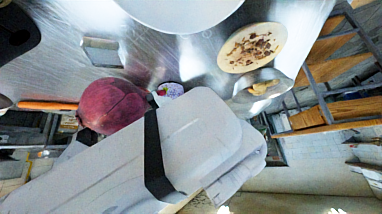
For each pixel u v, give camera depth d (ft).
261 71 0.949
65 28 0.570
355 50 5.325
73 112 1.533
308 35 0.769
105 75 0.922
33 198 0.283
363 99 2.763
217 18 0.321
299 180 14.276
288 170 14.933
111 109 0.401
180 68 0.941
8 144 4.267
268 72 0.925
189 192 0.285
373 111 2.662
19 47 0.515
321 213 10.108
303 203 11.920
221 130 0.286
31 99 1.131
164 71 0.954
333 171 13.211
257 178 16.182
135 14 0.295
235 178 0.254
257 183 16.056
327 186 13.158
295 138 15.336
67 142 5.635
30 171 5.728
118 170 0.290
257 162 0.262
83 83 0.986
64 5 0.486
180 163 0.257
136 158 0.298
